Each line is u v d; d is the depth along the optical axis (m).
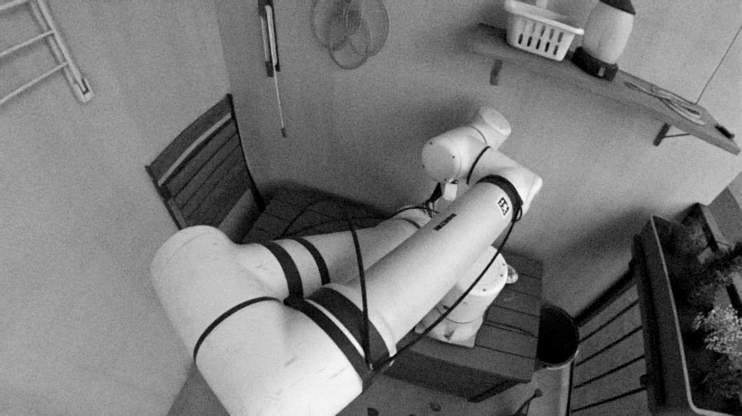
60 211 0.564
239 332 0.285
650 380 0.548
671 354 0.520
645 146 0.696
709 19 0.420
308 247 0.474
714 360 0.481
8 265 0.450
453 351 0.893
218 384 0.266
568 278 1.199
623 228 0.916
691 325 0.546
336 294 0.345
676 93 0.561
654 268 0.691
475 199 0.518
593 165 0.815
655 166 0.718
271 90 1.045
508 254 1.129
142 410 0.943
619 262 1.027
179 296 0.311
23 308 0.491
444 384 1.139
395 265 0.400
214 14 0.859
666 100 0.508
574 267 1.141
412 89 0.879
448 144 0.631
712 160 0.614
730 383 0.395
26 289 0.496
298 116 1.094
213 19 0.865
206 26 0.851
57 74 0.467
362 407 1.227
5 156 0.409
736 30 0.404
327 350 0.294
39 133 0.468
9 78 0.377
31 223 0.492
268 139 1.230
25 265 0.489
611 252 1.011
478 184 0.571
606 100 0.668
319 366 0.283
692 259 0.675
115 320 0.795
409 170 1.105
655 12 0.469
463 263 0.445
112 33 0.558
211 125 1.033
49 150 0.502
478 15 0.658
